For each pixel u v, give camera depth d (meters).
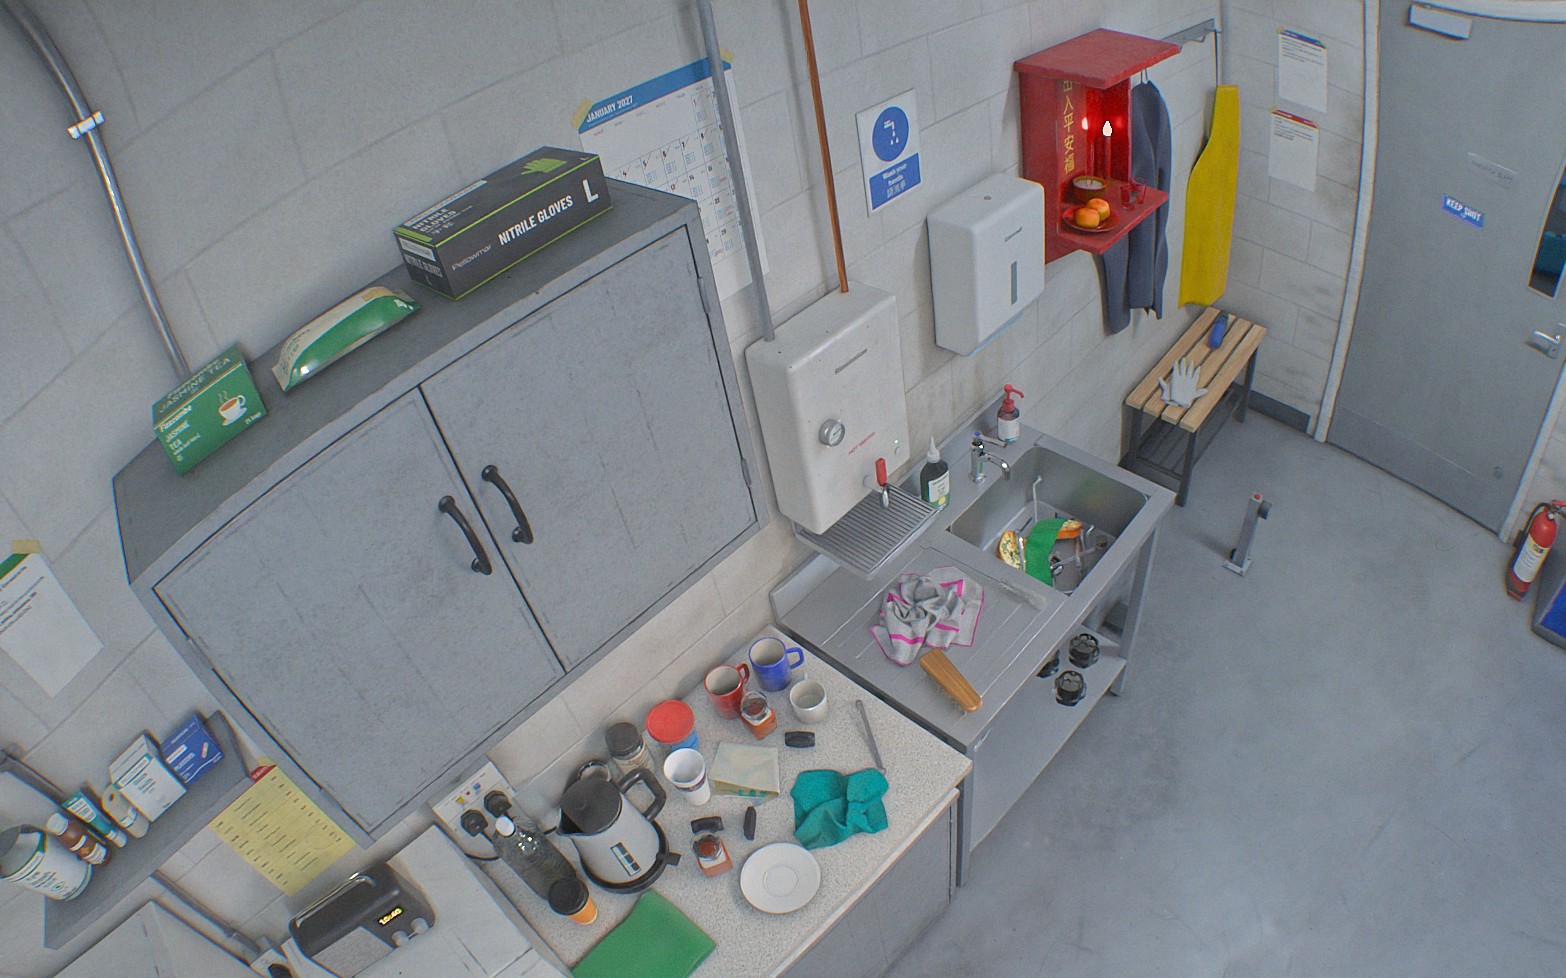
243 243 0.888
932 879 1.993
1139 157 2.330
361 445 0.849
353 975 1.169
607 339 1.034
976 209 1.830
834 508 1.807
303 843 1.275
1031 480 2.412
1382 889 1.933
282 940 1.285
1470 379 2.600
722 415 1.231
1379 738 2.339
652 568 1.253
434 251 0.913
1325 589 2.839
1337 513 3.086
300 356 0.869
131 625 0.918
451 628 1.029
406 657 0.993
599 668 1.678
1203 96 2.715
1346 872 2.033
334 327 0.890
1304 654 2.664
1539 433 2.382
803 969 1.650
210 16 0.696
